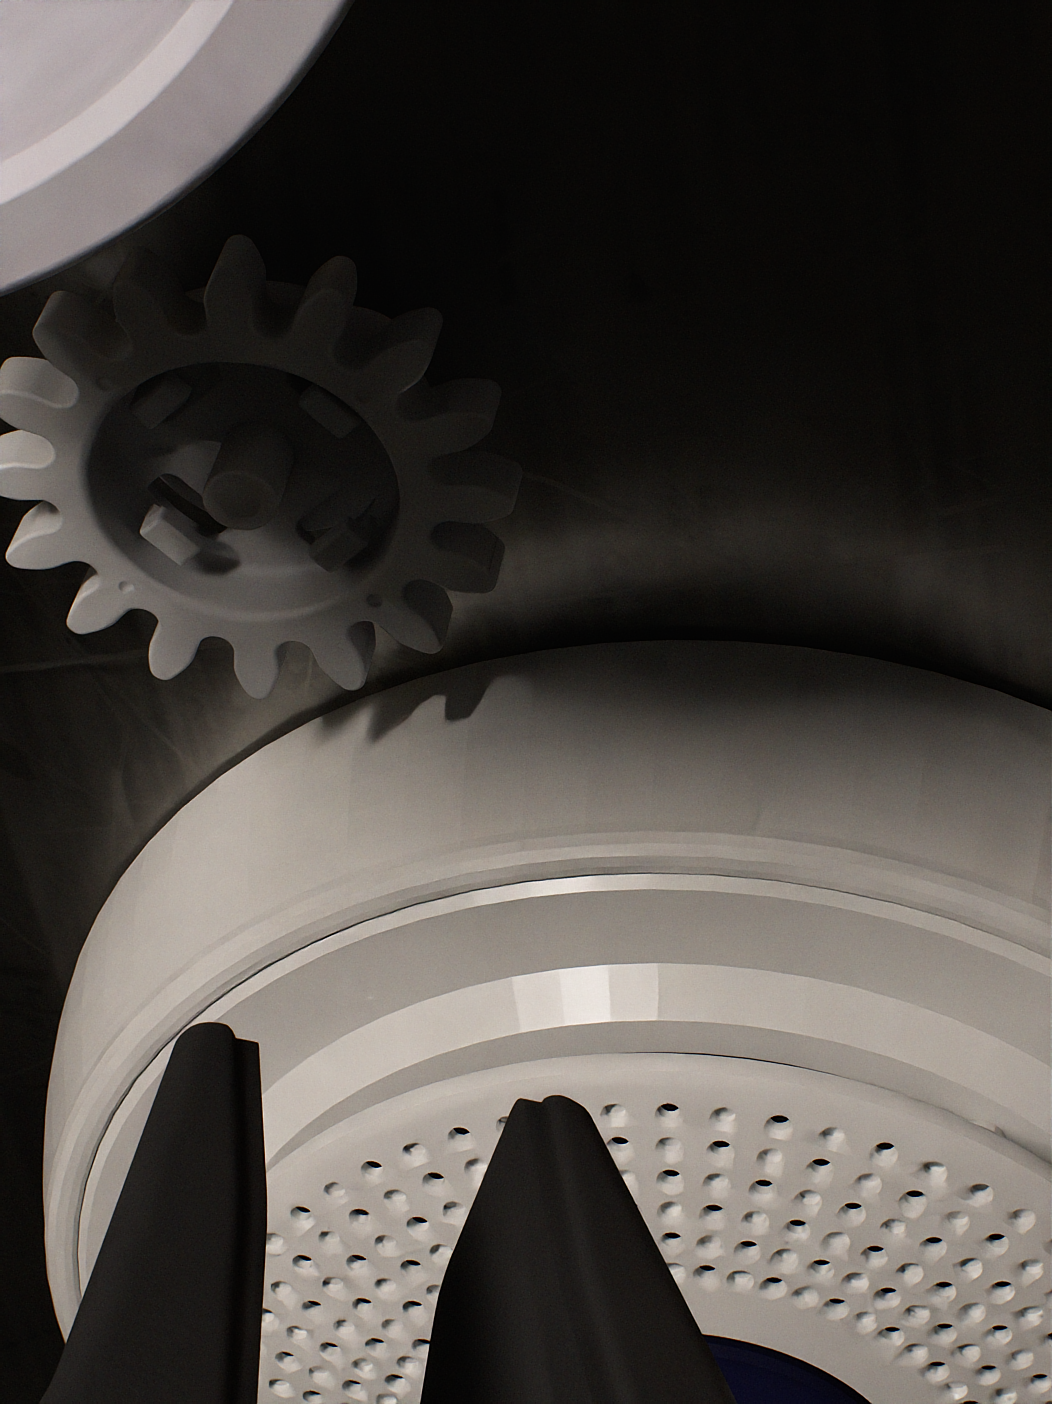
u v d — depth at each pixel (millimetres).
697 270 233
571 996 242
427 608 234
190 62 147
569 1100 144
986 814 240
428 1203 242
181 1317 121
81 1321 120
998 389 236
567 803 240
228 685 259
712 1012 240
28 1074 287
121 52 155
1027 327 232
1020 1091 242
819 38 221
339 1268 247
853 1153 235
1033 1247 238
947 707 247
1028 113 223
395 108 228
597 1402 125
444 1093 238
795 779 240
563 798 240
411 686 255
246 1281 125
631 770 241
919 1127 234
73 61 160
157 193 151
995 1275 239
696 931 239
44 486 230
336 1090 250
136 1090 256
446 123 228
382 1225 244
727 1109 235
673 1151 237
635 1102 235
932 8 219
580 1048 243
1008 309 232
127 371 224
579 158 229
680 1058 235
